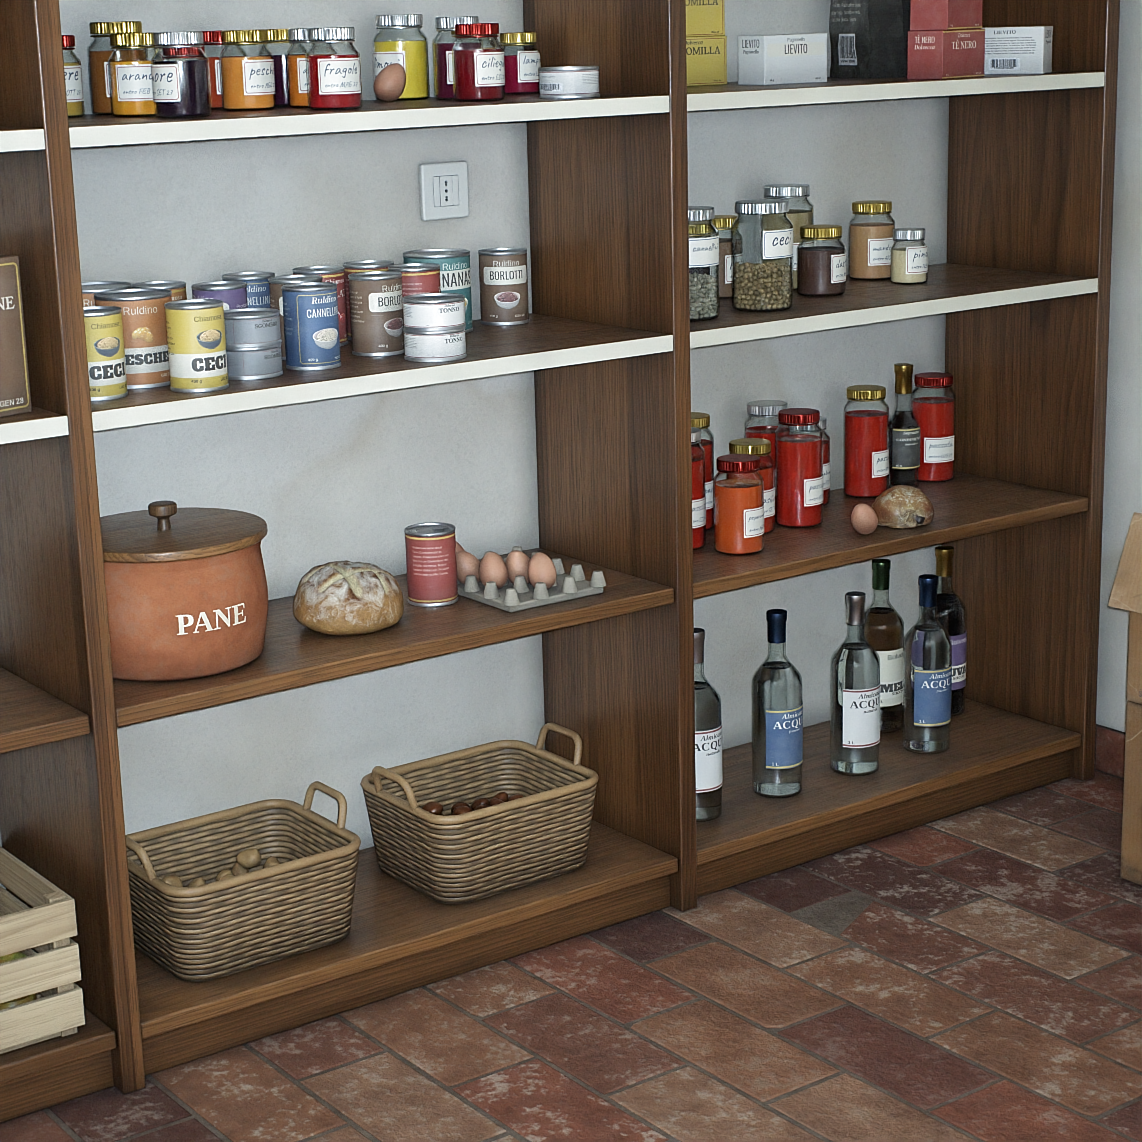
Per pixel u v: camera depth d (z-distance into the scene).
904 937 3.301
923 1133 2.723
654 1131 2.746
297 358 2.949
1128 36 3.674
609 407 3.345
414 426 3.383
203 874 3.208
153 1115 2.819
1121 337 3.791
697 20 3.452
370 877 3.345
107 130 2.622
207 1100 2.855
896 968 3.194
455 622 3.128
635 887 3.382
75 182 2.987
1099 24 3.629
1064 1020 3.017
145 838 3.149
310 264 3.225
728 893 3.482
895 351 3.967
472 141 3.352
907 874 3.537
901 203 3.910
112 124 2.631
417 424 3.386
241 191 3.137
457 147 3.338
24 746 2.706
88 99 2.976
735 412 3.767
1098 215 3.696
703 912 3.411
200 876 3.206
